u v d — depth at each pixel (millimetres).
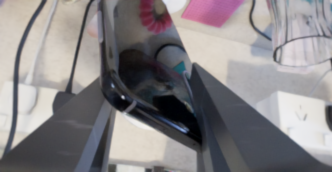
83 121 77
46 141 69
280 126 383
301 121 396
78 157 65
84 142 70
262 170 62
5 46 487
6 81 433
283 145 71
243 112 83
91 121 77
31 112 422
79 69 513
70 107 82
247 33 613
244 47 656
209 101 92
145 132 509
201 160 338
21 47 329
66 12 547
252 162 66
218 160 93
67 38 528
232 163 74
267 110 421
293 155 68
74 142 69
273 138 73
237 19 570
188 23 597
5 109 418
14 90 309
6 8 512
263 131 76
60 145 68
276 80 650
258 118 81
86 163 71
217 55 623
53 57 506
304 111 404
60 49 516
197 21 581
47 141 69
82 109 81
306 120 399
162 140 513
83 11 559
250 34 616
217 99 89
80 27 544
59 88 490
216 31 616
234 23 583
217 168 92
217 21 575
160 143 510
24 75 479
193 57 601
